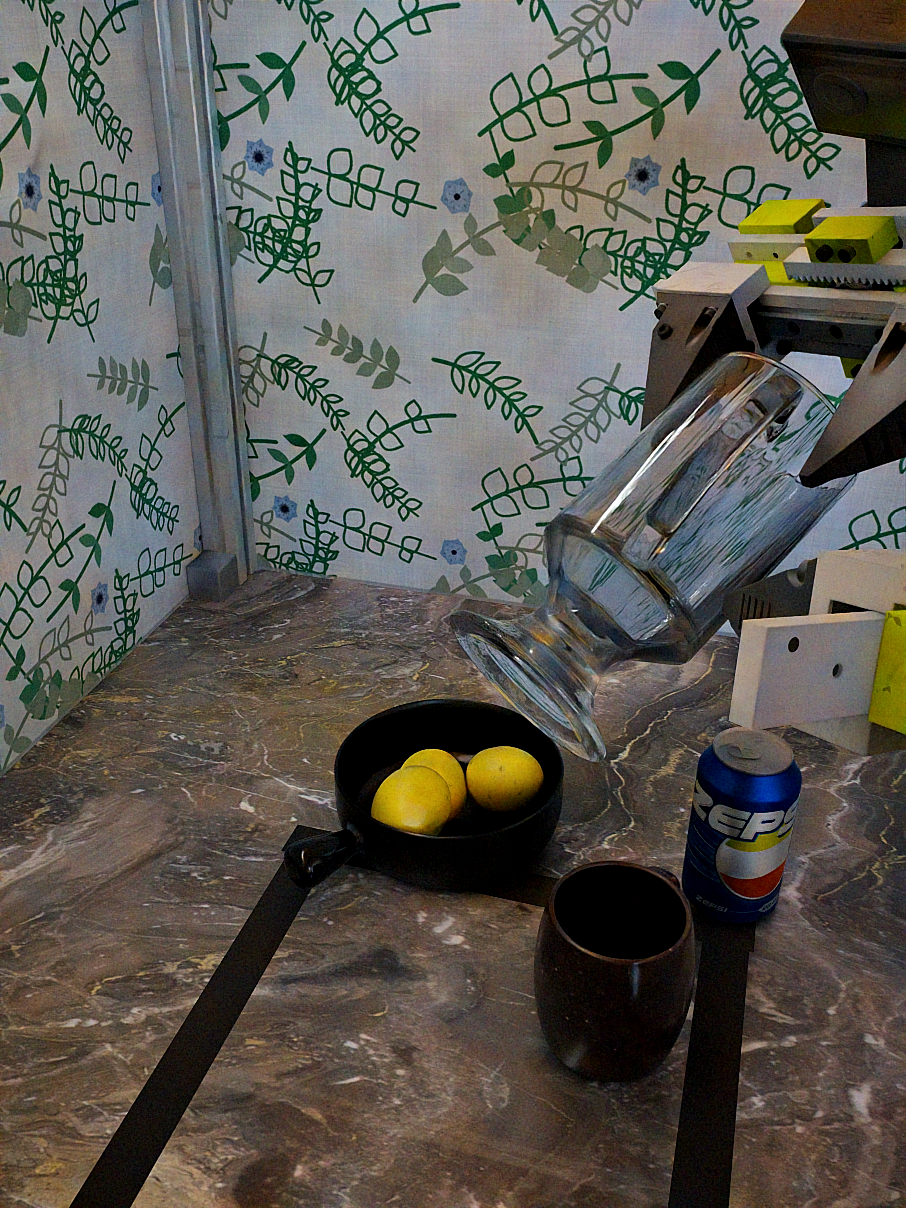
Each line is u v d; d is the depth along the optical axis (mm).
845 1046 628
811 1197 549
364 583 1116
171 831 785
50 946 690
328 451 1056
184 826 790
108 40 837
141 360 945
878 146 388
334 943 693
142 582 999
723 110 825
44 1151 568
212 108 922
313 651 1001
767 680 206
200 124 907
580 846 774
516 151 880
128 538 965
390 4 854
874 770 853
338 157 921
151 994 657
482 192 902
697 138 839
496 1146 572
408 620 1052
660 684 957
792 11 783
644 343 923
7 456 792
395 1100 595
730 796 657
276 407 1049
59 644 887
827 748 877
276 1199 546
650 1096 599
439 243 932
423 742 844
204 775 841
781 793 655
